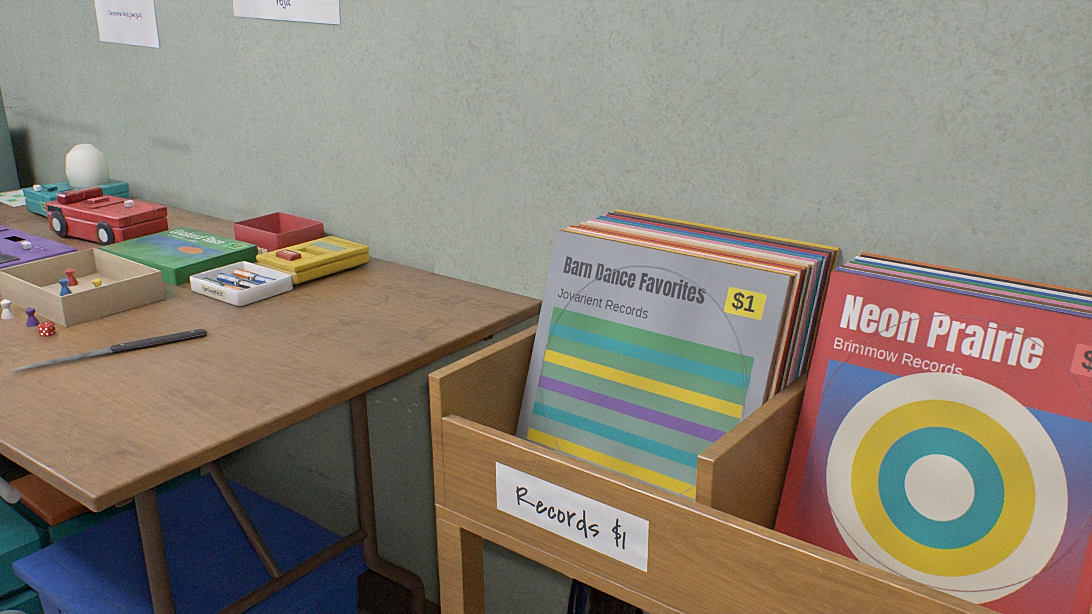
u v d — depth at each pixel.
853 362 1.029
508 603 1.681
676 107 1.214
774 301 1.039
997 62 0.975
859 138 1.082
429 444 1.696
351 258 1.566
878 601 0.825
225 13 1.719
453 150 1.469
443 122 1.466
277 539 1.683
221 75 1.776
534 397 1.215
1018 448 0.932
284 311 1.394
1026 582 0.921
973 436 0.956
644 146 1.258
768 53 1.121
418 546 1.797
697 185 1.226
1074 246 0.978
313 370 1.193
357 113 1.578
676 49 1.192
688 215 1.246
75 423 1.060
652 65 1.219
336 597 1.616
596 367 1.165
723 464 0.932
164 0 1.822
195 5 1.767
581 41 1.274
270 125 1.727
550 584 1.601
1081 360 0.906
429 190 1.524
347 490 1.890
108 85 2.026
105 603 1.522
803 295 1.072
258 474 2.080
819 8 1.070
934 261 1.068
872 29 1.042
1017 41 0.959
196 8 1.767
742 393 1.054
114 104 2.032
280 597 1.534
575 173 1.339
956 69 1.001
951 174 1.032
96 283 1.447
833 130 1.098
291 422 1.091
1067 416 0.910
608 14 1.238
